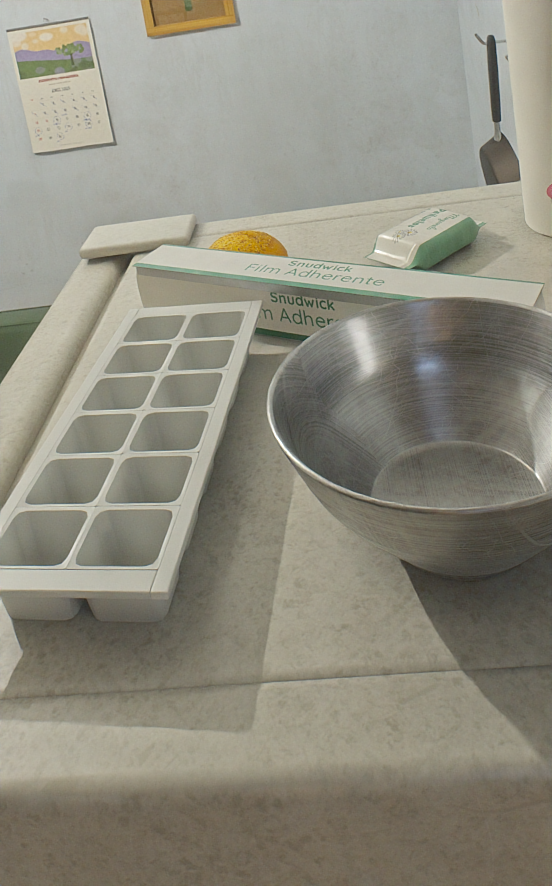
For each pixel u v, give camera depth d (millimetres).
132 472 434
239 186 2285
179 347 544
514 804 279
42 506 406
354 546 388
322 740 300
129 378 516
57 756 311
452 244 669
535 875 285
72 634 366
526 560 363
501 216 741
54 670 349
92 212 2340
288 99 2222
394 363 452
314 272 588
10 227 2371
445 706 304
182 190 2302
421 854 287
